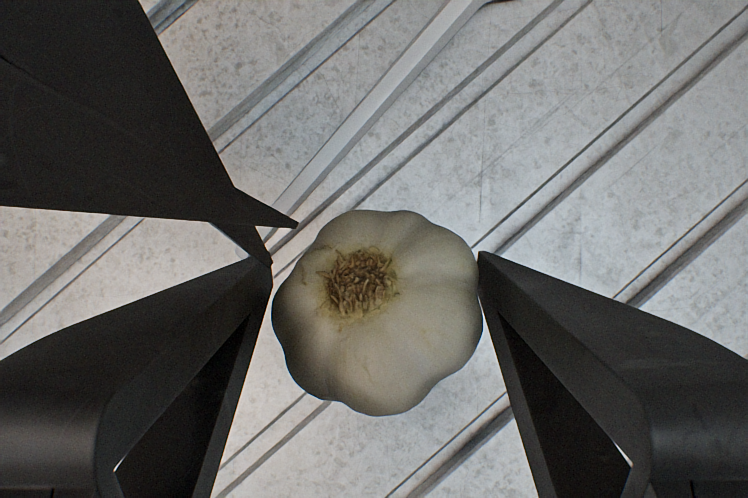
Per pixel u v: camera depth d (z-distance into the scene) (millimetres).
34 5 74
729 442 71
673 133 255
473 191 255
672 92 267
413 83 255
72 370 79
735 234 254
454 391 253
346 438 253
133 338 90
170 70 89
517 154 255
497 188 255
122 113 87
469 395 253
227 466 265
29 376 76
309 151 255
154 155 93
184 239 255
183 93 92
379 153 255
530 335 111
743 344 253
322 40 261
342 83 255
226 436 118
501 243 266
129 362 82
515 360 122
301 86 256
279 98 268
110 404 72
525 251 254
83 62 80
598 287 254
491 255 139
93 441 69
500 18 256
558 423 112
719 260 254
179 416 112
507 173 255
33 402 72
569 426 112
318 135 255
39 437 70
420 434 253
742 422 72
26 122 78
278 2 256
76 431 70
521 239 254
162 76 89
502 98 255
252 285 130
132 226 267
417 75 250
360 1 257
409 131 256
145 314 99
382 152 256
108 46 82
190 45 256
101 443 71
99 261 255
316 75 256
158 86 89
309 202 255
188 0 268
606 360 83
